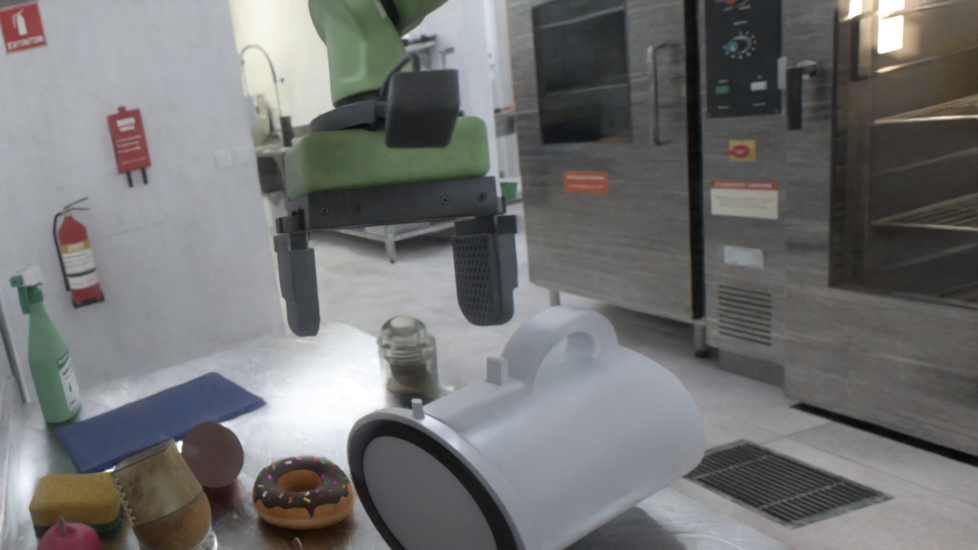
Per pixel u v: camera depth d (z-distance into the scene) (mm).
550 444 423
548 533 402
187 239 2939
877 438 1561
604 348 488
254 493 600
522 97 2480
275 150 5610
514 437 427
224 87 2829
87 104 2771
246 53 7094
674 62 1884
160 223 2909
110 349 2993
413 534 472
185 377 979
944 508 1321
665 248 2053
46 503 649
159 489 549
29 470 798
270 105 6780
